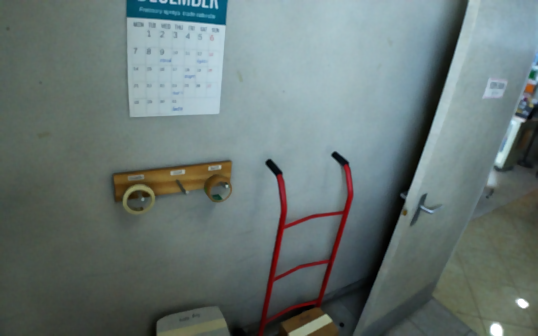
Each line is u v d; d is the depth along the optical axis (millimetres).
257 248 1522
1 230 908
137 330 1369
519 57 1354
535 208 3734
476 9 989
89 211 1033
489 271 2533
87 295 1164
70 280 1101
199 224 1286
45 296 1075
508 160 4761
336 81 1320
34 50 770
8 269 966
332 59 1261
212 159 1185
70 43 808
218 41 1005
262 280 1649
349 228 1844
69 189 970
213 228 1332
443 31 1526
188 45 965
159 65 948
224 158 1209
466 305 2162
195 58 992
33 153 873
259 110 1195
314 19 1144
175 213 1206
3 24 709
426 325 1976
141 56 911
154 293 1325
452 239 1864
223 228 1360
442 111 1150
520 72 1433
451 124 1200
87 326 1224
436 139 1185
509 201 3830
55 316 1130
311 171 1479
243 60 1078
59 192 957
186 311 1410
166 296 1366
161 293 1344
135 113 973
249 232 1448
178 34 936
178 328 1324
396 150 1745
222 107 1114
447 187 1447
